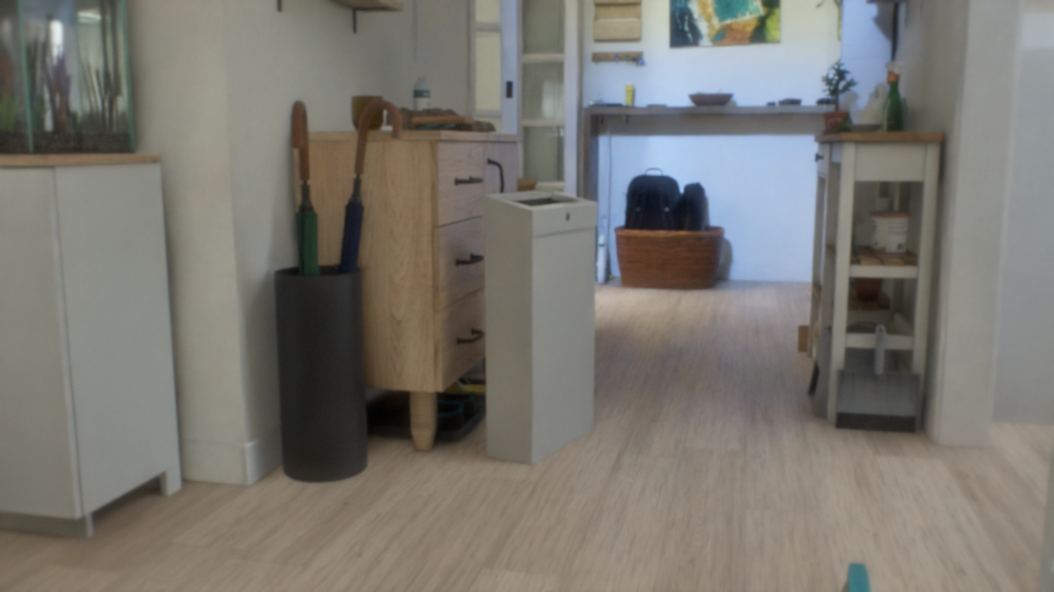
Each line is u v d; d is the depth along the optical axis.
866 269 2.475
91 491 1.785
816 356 2.812
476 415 2.548
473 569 1.678
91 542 1.790
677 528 1.858
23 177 1.655
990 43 2.199
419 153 2.163
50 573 1.659
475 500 2.007
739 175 5.251
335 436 2.103
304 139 1.938
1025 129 2.439
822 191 3.265
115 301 1.836
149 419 1.956
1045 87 2.412
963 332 2.315
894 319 2.844
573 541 1.797
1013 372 2.540
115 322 1.838
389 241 2.214
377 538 1.812
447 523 1.884
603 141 5.394
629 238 4.948
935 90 2.569
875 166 2.430
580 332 2.389
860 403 2.501
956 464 2.227
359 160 2.153
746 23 5.089
